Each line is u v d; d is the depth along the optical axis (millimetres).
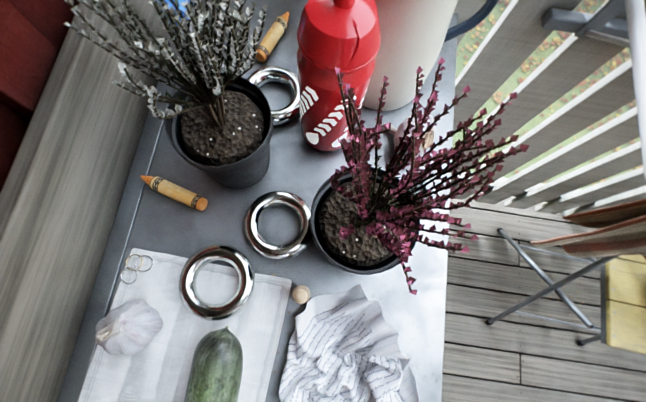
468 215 1280
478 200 1215
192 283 312
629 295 765
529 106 654
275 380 310
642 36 254
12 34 226
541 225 1286
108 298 320
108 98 303
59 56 259
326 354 313
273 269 335
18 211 229
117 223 338
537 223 1287
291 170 363
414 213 142
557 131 722
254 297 326
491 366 1145
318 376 297
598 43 490
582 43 494
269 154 336
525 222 1286
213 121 268
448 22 291
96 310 316
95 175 301
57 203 262
